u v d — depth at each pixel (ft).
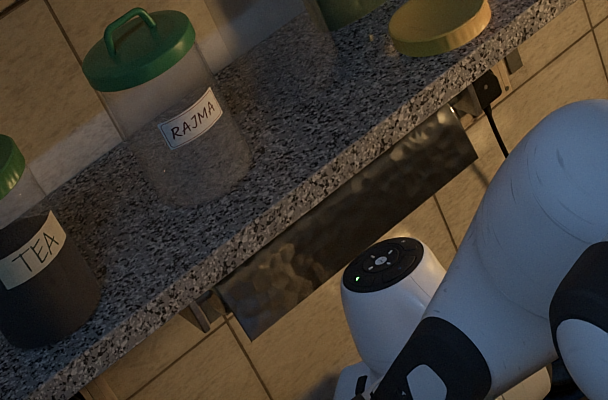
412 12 4.149
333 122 3.927
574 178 2.236
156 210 3.922
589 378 2.000
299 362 5.073
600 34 5.449
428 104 3.907
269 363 4.991
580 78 5.461
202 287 3.652
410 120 3.887
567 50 5.370
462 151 4.250
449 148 4.224
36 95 4.131
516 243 2.373
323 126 3.931
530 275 2.395
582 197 2.229
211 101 3.710
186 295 3.630
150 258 3.732
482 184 5.328
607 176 2.225
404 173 4.158
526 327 2.546
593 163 2.234
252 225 3.683
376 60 4.118
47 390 3.472
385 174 4.127
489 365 2.634
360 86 4.031
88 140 4.282
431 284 3.309
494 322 2.584
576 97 5.481
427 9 4.127
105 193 4.119
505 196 2.378
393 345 3.393
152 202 3.967
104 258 3.825
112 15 4.194
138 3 4.232
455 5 4.079
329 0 4.305
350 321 3.441
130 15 3.632
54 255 3.480
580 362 2.004
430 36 3.985
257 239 3.707
